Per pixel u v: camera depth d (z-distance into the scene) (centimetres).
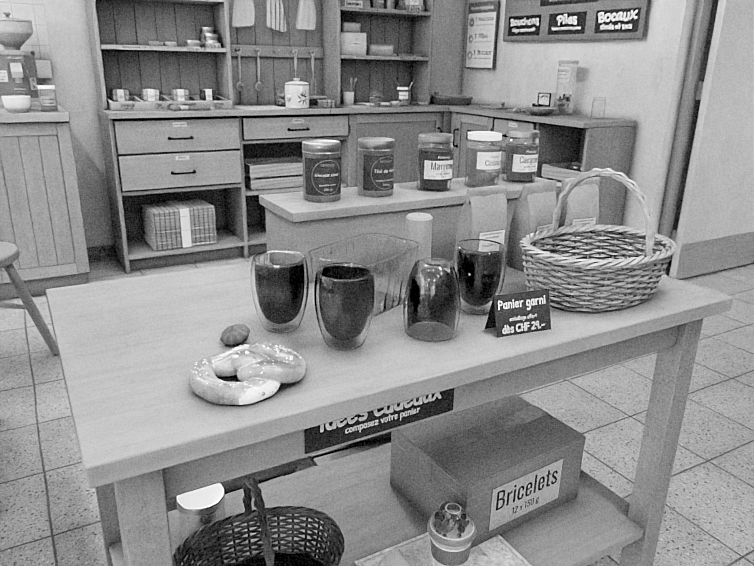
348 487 144.3
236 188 383.5
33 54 308.0
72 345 91.7
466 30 461.9
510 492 128.0
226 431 71.6
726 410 227.4
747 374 254.6
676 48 322.3
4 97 286.6
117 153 365.0
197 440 70.1
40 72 336.3
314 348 92.3
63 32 340.5
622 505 140.3
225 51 360.7
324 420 78.1
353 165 405.0
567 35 376.5
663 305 111.9
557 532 131.8
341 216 117.5
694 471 192.6
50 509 170.7
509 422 141.8
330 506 138.0
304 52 404.0
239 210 384.8
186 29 367.2
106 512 123.6
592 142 334.8
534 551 126.5
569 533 131.6
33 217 305.7
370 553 125.1
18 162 295.7
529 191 124.5
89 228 376.2
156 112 334.6
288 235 118.4
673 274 362.5
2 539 159.8
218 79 382.5
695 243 361.9
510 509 129.8
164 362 87.2
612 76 358.3
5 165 293.5
